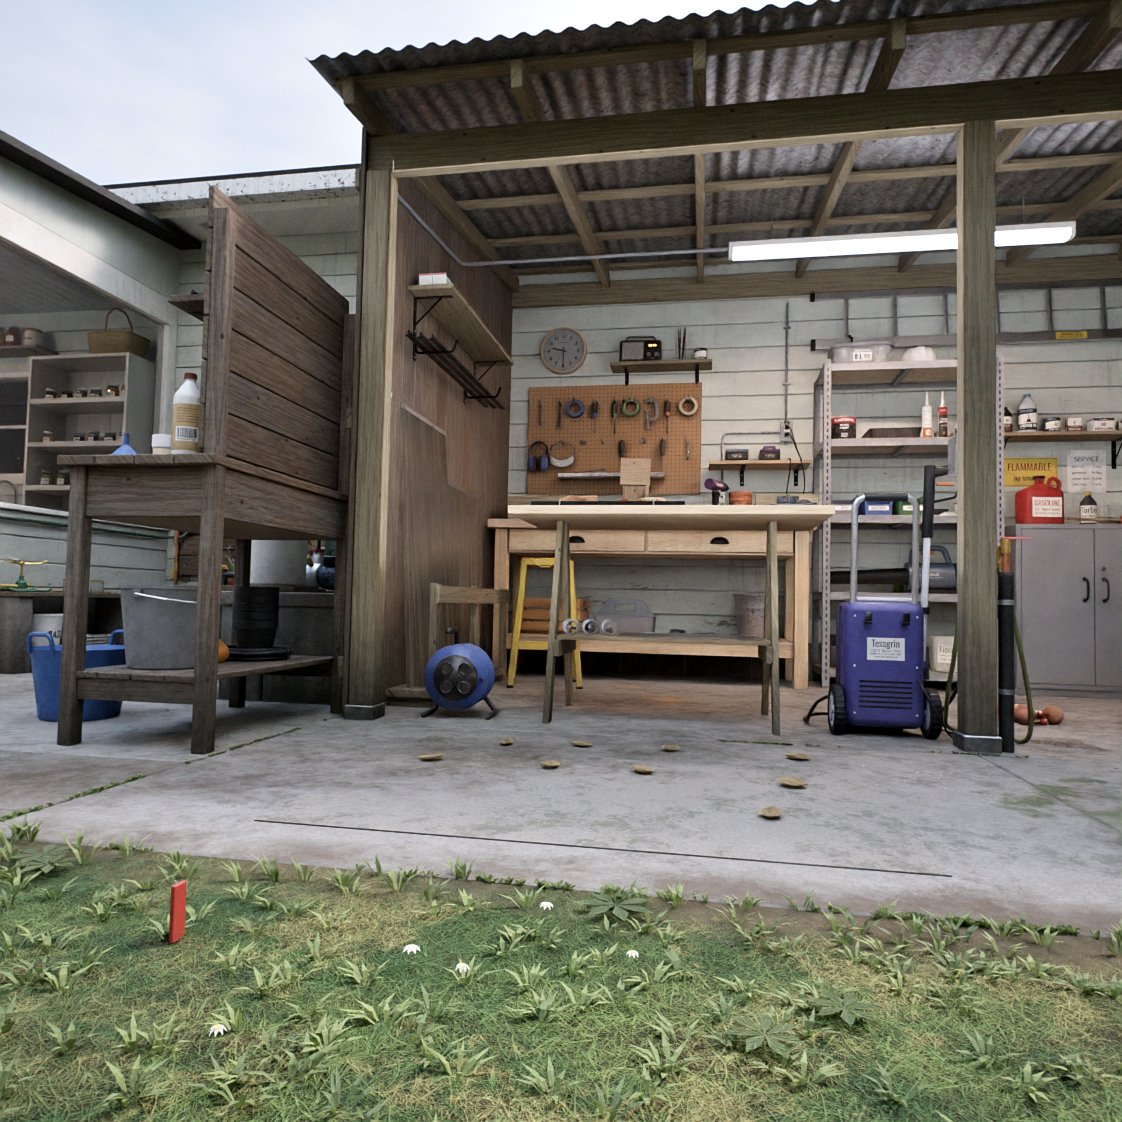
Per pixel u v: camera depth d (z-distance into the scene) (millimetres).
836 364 4387
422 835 1453
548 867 1294
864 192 3783
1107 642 4051
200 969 919
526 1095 699
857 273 4759
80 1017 810
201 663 2152
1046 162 3393
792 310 4858
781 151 3355
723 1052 773
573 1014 838
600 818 1583
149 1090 694
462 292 4106
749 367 4888
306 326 2742
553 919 1087
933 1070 751
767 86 2815
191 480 2202
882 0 2339
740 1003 869
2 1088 690
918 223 4217
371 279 2886
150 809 1586
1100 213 4098
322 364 2861
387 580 3175
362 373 2875
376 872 1257
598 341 5071
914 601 2688
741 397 4888
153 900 1122
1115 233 4399
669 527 3238
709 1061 757
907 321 4731
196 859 1299
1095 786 1985
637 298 4998
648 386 4971
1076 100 2497
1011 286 4605
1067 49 2612
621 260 4899
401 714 2958
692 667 4865
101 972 907
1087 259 4530
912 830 1558
